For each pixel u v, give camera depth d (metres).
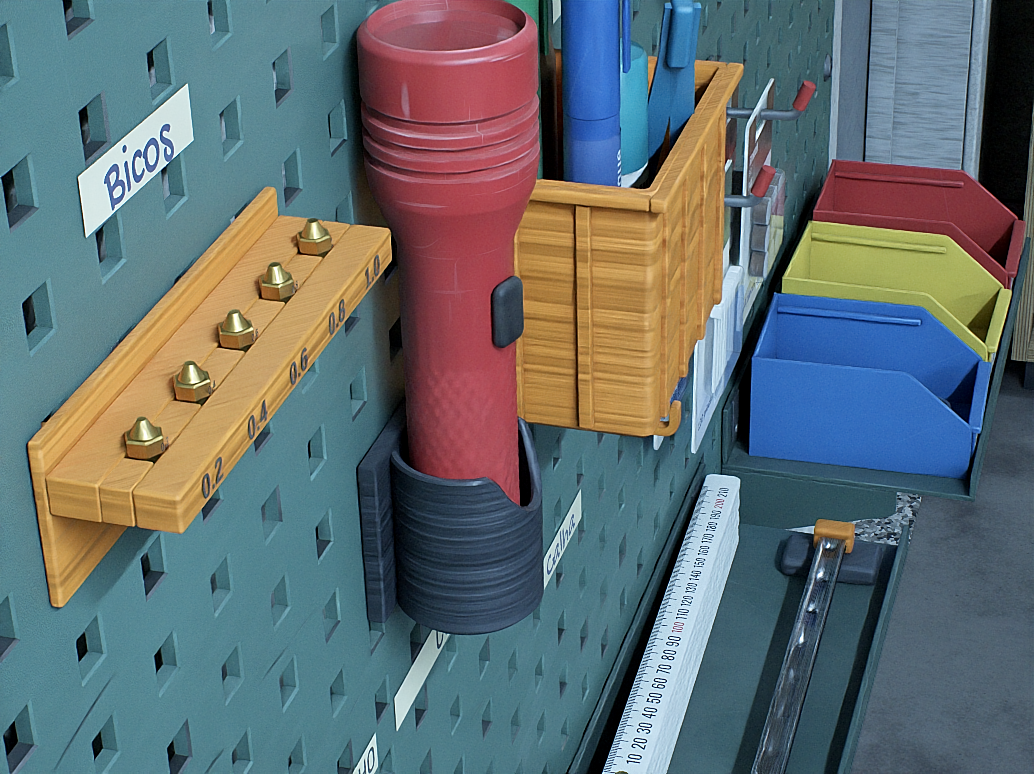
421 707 0.679
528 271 0.637
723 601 1.017
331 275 0.483
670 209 0.628
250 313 0.469
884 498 1.101
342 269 0.485
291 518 0.549
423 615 0.610
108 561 0.452
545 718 0.826
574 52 0.614
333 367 0.566
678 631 0.941
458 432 0.584
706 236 0.684
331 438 0.570
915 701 2.190
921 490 1.094
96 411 0.431
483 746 0.746
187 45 0.461
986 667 2.233
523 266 0.636
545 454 0.781
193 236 0.474
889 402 1.090
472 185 0.542
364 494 0.593
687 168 0.631
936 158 2.512
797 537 1.043
